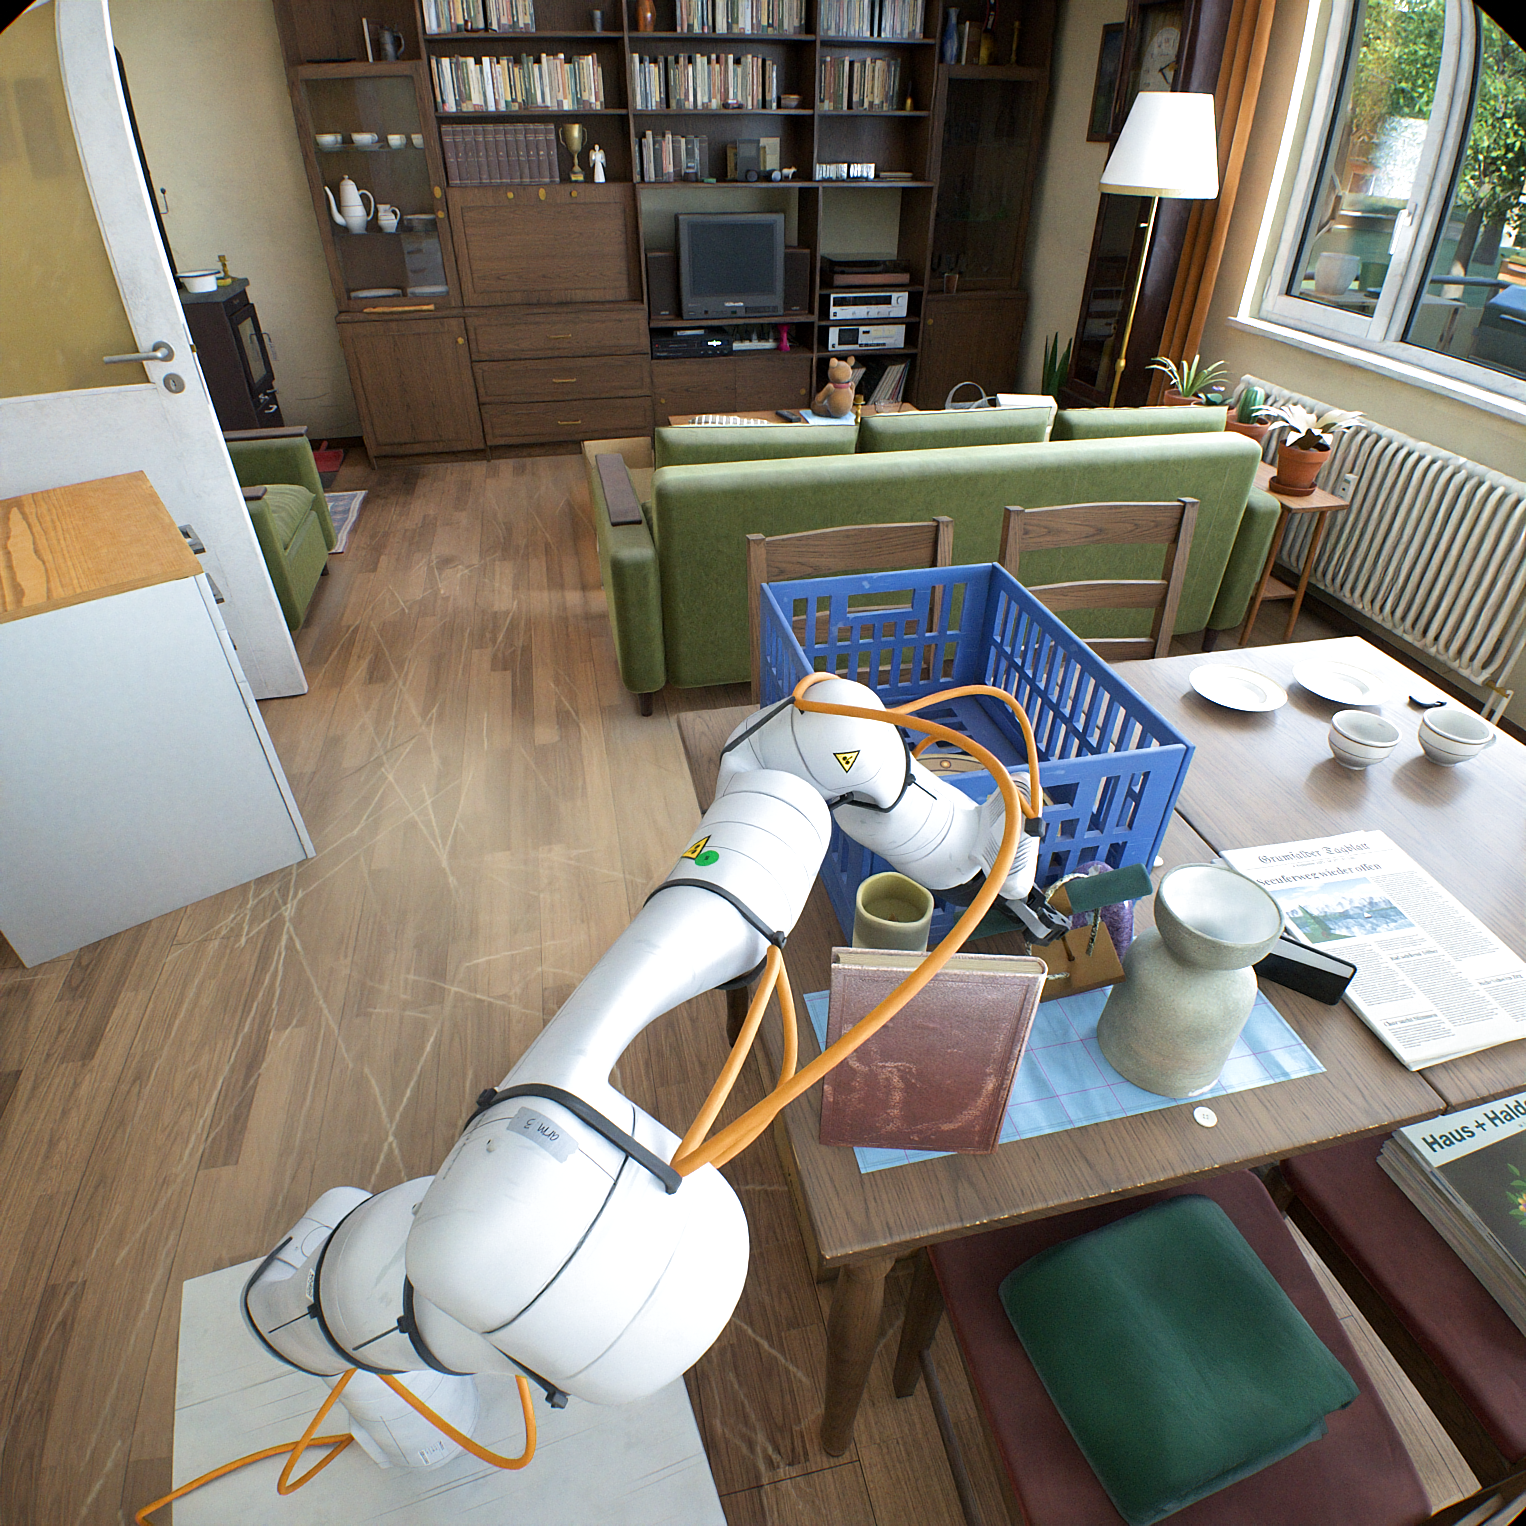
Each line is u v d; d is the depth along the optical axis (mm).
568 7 4084
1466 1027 892
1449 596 2673
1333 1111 831
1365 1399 874
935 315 4819
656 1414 803
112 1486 1168
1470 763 1286
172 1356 1320
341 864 2217
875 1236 740
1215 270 3366
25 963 1926
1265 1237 1015
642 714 2764
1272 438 3277
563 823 2347
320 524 3445
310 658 3060
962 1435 1250
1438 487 2654
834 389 3726
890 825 583
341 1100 1684
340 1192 635
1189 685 1461
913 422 2543
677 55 4138
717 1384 1305
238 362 4071
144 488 2140
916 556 1680
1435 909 1028
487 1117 324
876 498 2447
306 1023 1827
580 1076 320
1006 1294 937
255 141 4129
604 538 2572
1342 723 1295
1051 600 1814
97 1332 1341
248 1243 1465
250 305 4248
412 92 4149
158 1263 1433
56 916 1921
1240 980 784
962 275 5173
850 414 3861
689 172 4351
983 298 4831
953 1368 1321
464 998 1881
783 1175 1567
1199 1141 808
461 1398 755
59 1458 1189
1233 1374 842
